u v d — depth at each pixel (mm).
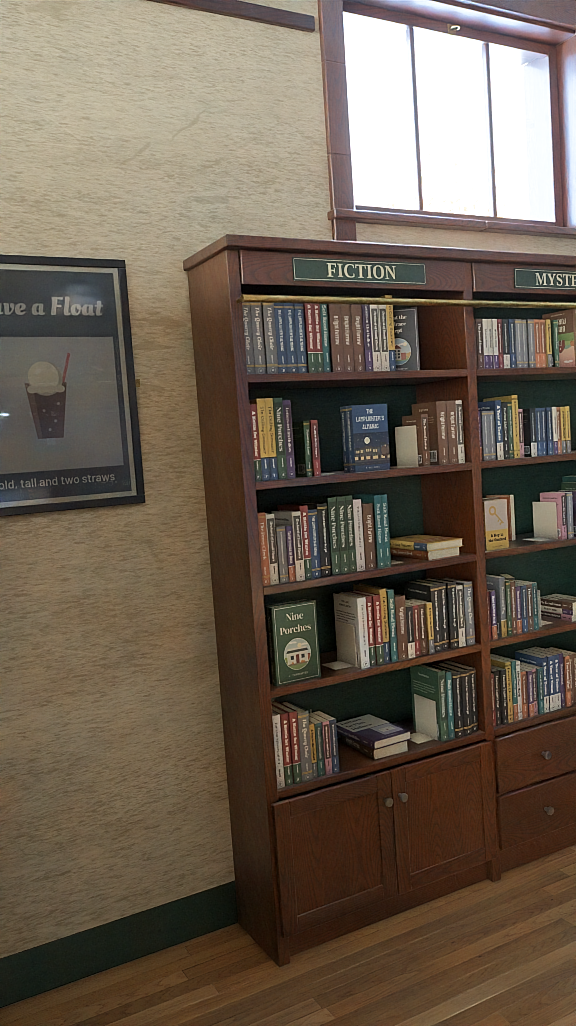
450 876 3003
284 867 2617
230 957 2722
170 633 2752
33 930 2583
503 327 3007
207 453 2727
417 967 2602
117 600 2662
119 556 2659
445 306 2966
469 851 2981
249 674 2618
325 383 2777
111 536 2644
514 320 3029
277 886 2626
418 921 2850
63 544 2574
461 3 3194
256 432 2547
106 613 2647
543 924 2781
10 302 2456
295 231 2904
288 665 2647
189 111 2704
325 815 2688
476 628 2997
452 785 2931
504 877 3091
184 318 2727
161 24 2648
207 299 2605
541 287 3023
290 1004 2471
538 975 2523
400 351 2977
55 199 2518
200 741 2819
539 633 3116
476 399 2925
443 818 2918
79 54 2532
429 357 3071
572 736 3193
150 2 2628
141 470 2660
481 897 2969
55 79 2502
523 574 3456
